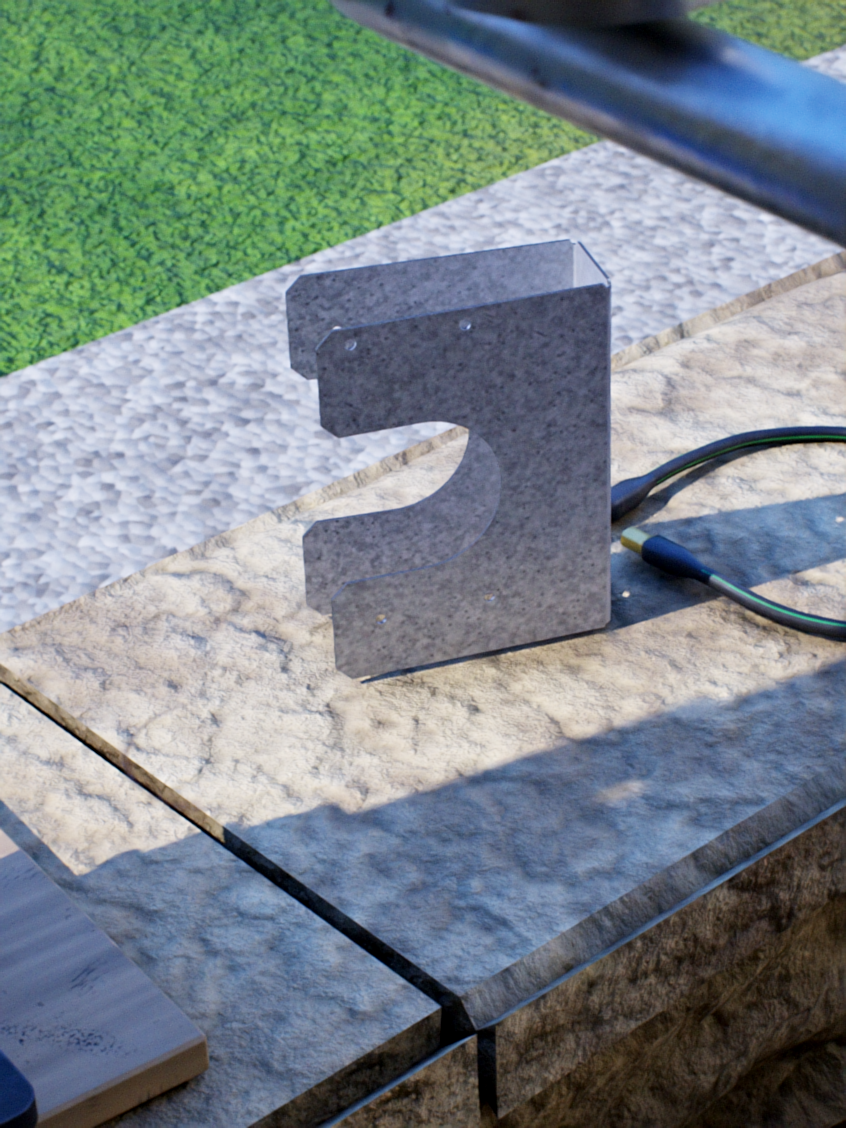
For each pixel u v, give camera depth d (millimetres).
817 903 982
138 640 1076
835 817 965
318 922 919
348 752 1005
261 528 1155
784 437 1190
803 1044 1075
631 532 1109
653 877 934
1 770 1003
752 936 961
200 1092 848
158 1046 840
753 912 954
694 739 1004
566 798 975
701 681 1037
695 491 1161
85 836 966
